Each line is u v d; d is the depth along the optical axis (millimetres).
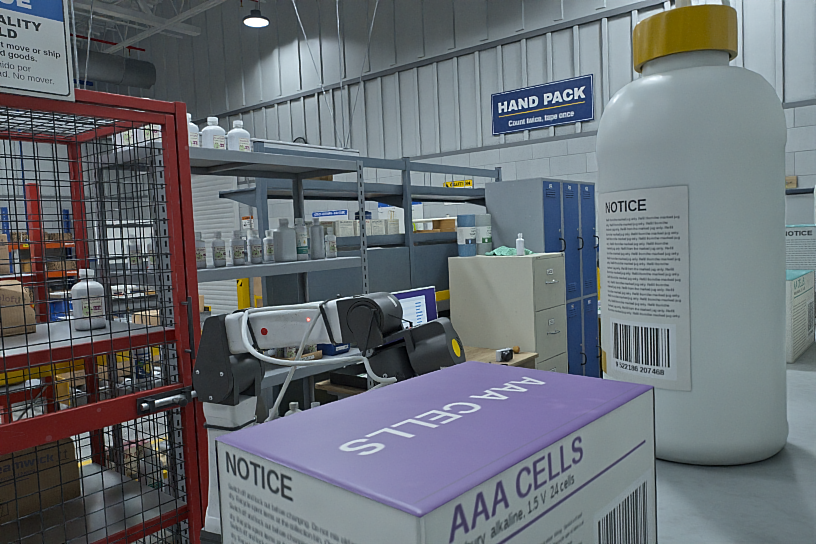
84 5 8896
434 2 7322
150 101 1696
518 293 3766
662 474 227
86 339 1689
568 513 119
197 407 1810
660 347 234
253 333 847
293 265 2469
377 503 93
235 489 122
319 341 817
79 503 1903
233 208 9989
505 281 3817
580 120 6307
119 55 10913
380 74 7933
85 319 1857
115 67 10712
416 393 152
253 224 9827
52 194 11106
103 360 2195
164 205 2034
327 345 2737
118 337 1700
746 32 5340
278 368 2512
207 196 10529
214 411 875
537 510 110
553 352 3922
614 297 250
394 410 138
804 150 5115
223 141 2557
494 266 3859
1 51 1412
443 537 91
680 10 236
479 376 167
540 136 6629
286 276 3202
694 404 229
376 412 137
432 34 7376
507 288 3812
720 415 227
